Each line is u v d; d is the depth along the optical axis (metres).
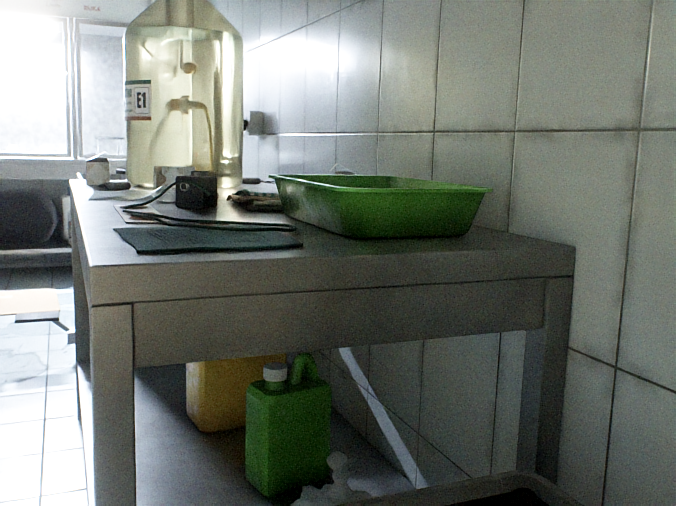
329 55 1.417
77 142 3.186
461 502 0.683
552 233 0.788
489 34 0.891
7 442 1.572
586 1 0.726
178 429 1.303
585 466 0.750
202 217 0.920
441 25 1.001
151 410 1.390
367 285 0.653
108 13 3.171
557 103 0.774
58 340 2.370
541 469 0.780
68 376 2.017
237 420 1.306
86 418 1.341
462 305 0.707
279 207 1.037
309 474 1.097
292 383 1.095
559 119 0.771
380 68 1.195
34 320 2.068
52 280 3.356
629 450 0.690
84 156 3.207
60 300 2.947
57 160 3.180
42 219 3.265
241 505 1.038
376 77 1.211
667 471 0.647
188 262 0.582
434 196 0.758
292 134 1.658
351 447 1.248
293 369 1.097
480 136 0.917
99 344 0.562
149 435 1.273
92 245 0.653
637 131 0.668
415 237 0.776
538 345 0.762
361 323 0.663
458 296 0.704
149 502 1.038
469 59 0.936
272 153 1.819
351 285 0.646
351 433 1.309
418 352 1.098
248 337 0.619
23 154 3.104
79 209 0.973
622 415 0.697
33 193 3.283
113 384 0.572
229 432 1.296
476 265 0.699
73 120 3.180
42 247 3.257
